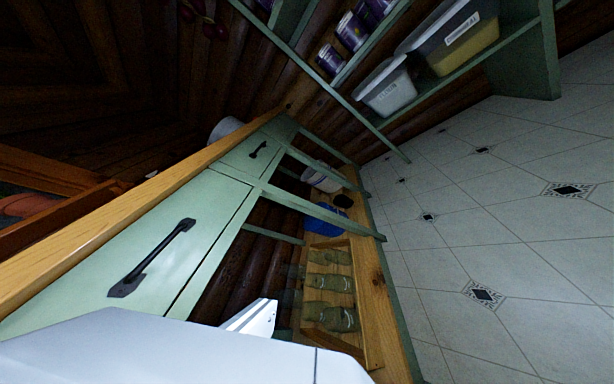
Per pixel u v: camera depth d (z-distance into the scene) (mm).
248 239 850
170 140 959
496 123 637
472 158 624
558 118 496
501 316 356
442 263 494
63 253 155
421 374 375
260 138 577
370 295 486
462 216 530
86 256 182
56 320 146
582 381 261
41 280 144
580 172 397
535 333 315
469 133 702
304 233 1067
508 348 327
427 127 923
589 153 405
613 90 441
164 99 962
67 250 157
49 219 434
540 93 545
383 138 745
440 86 536
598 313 283
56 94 730
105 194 554
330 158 1235
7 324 132
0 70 656
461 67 496
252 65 751
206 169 350
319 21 600
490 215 477
